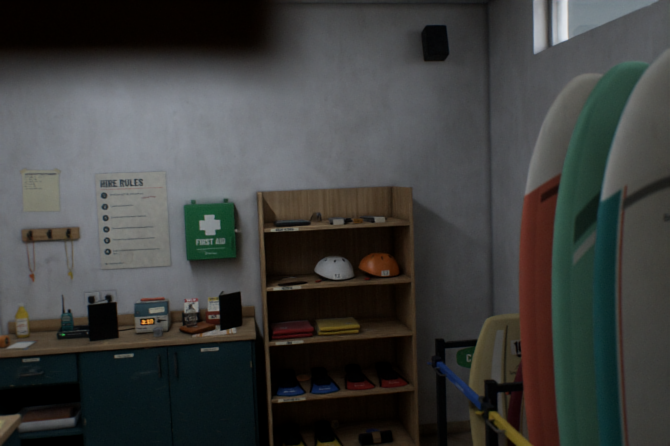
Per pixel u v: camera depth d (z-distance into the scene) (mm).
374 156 3990
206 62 208
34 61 200
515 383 2465
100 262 3795
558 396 2087
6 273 3722
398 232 3888
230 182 3872
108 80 3726
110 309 3513
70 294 3783
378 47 3944
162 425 3483
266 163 3895
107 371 3419
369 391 3650
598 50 2815
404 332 3655
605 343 1826
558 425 2102
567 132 2286
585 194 2057
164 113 3786
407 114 4002
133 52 204
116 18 203
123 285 3824
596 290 1838
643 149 1802
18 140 3678
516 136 3693
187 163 3826
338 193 3964
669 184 1821
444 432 3106
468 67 4037
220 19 208
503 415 3029
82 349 3379
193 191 3844
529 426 2339
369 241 4016
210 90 3815
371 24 3927
